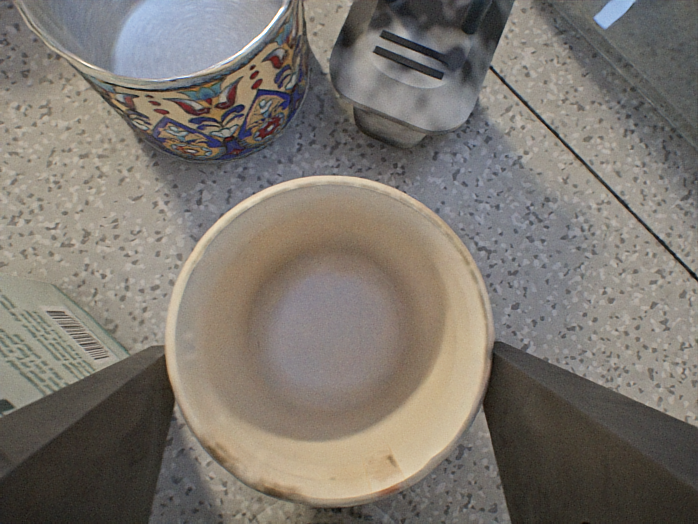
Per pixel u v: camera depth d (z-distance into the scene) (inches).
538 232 9.17
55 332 6.98
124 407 4.13
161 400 5.09
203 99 6.57
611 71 9.59
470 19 6.53
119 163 8.92
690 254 9.27
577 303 9.06
